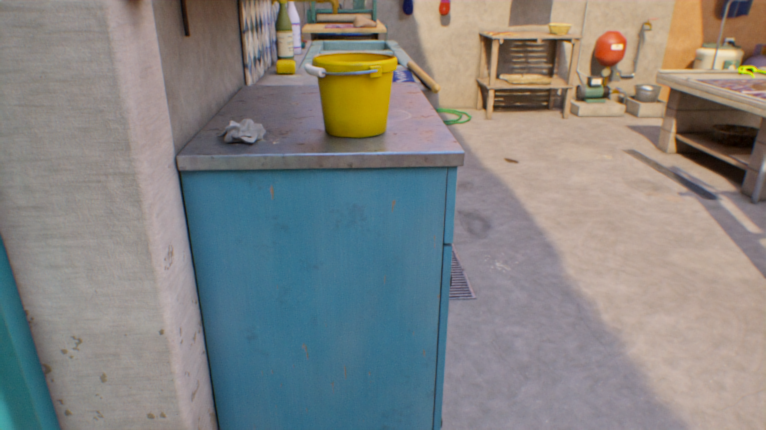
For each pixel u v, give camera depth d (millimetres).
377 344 1160
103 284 892
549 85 4769
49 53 744
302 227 1038
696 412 1523
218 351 1141
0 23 725
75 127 787
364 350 1164
